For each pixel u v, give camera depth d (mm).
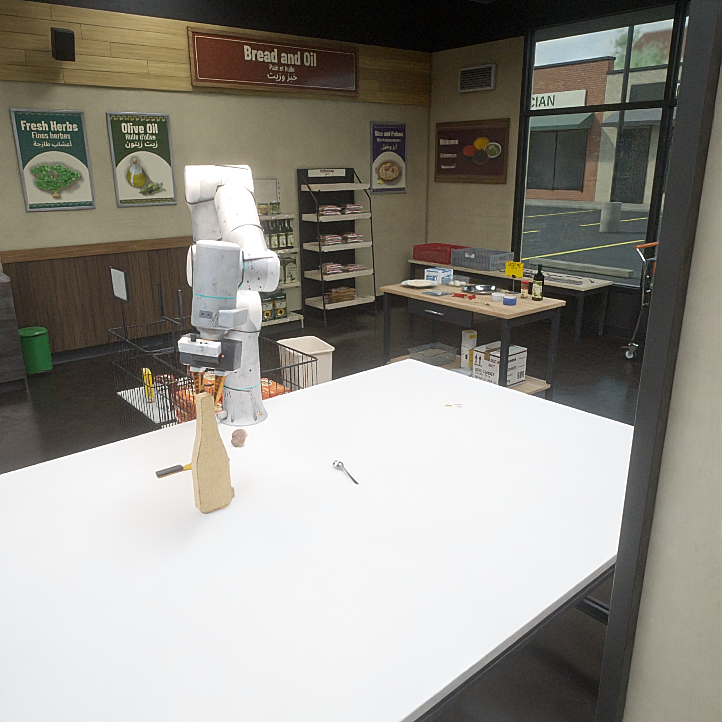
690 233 724
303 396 2309
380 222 7680
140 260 5970
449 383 2428
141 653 1108
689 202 707
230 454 1857
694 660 841
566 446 1888
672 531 829
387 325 4849
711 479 776
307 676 1055
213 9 5859
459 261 7194
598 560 1352
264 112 6410
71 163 5413
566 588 1265
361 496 1618
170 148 5899
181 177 6038
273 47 6271
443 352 5164
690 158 697
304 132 6747
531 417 2102
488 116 7091
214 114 6095
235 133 6271
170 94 5796
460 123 7393
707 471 777
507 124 6898
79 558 1376
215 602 1234
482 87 7025
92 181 5546
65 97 5275
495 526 1480
